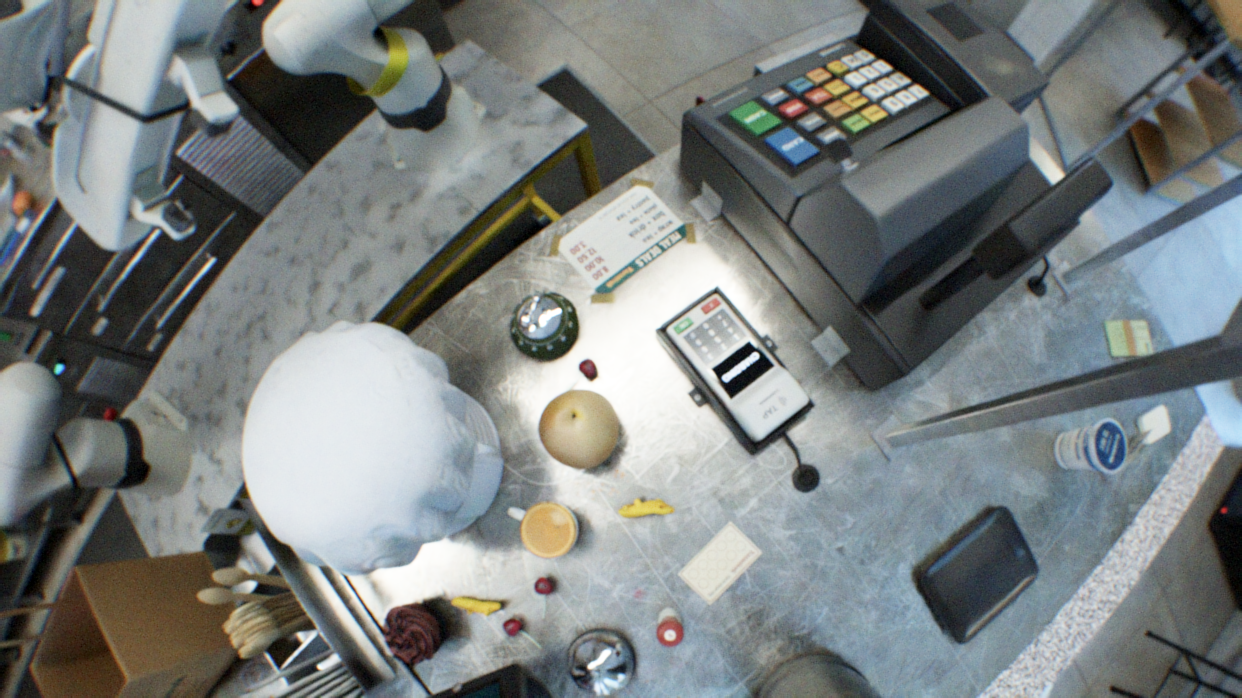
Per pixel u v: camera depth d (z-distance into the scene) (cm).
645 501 61.6
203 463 67.2
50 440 41.3
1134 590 160.7
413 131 62.1
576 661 56.4
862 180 40.3
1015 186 55.3
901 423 63.8
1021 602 64.0
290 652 54.5
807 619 62.2
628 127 155.2
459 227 71.4
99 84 11.3
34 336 75.7
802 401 58.0
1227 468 166.7
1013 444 64.7
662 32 157.6
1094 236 67.4
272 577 51.6
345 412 35.0
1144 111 115.5
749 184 53.0
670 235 62.9
